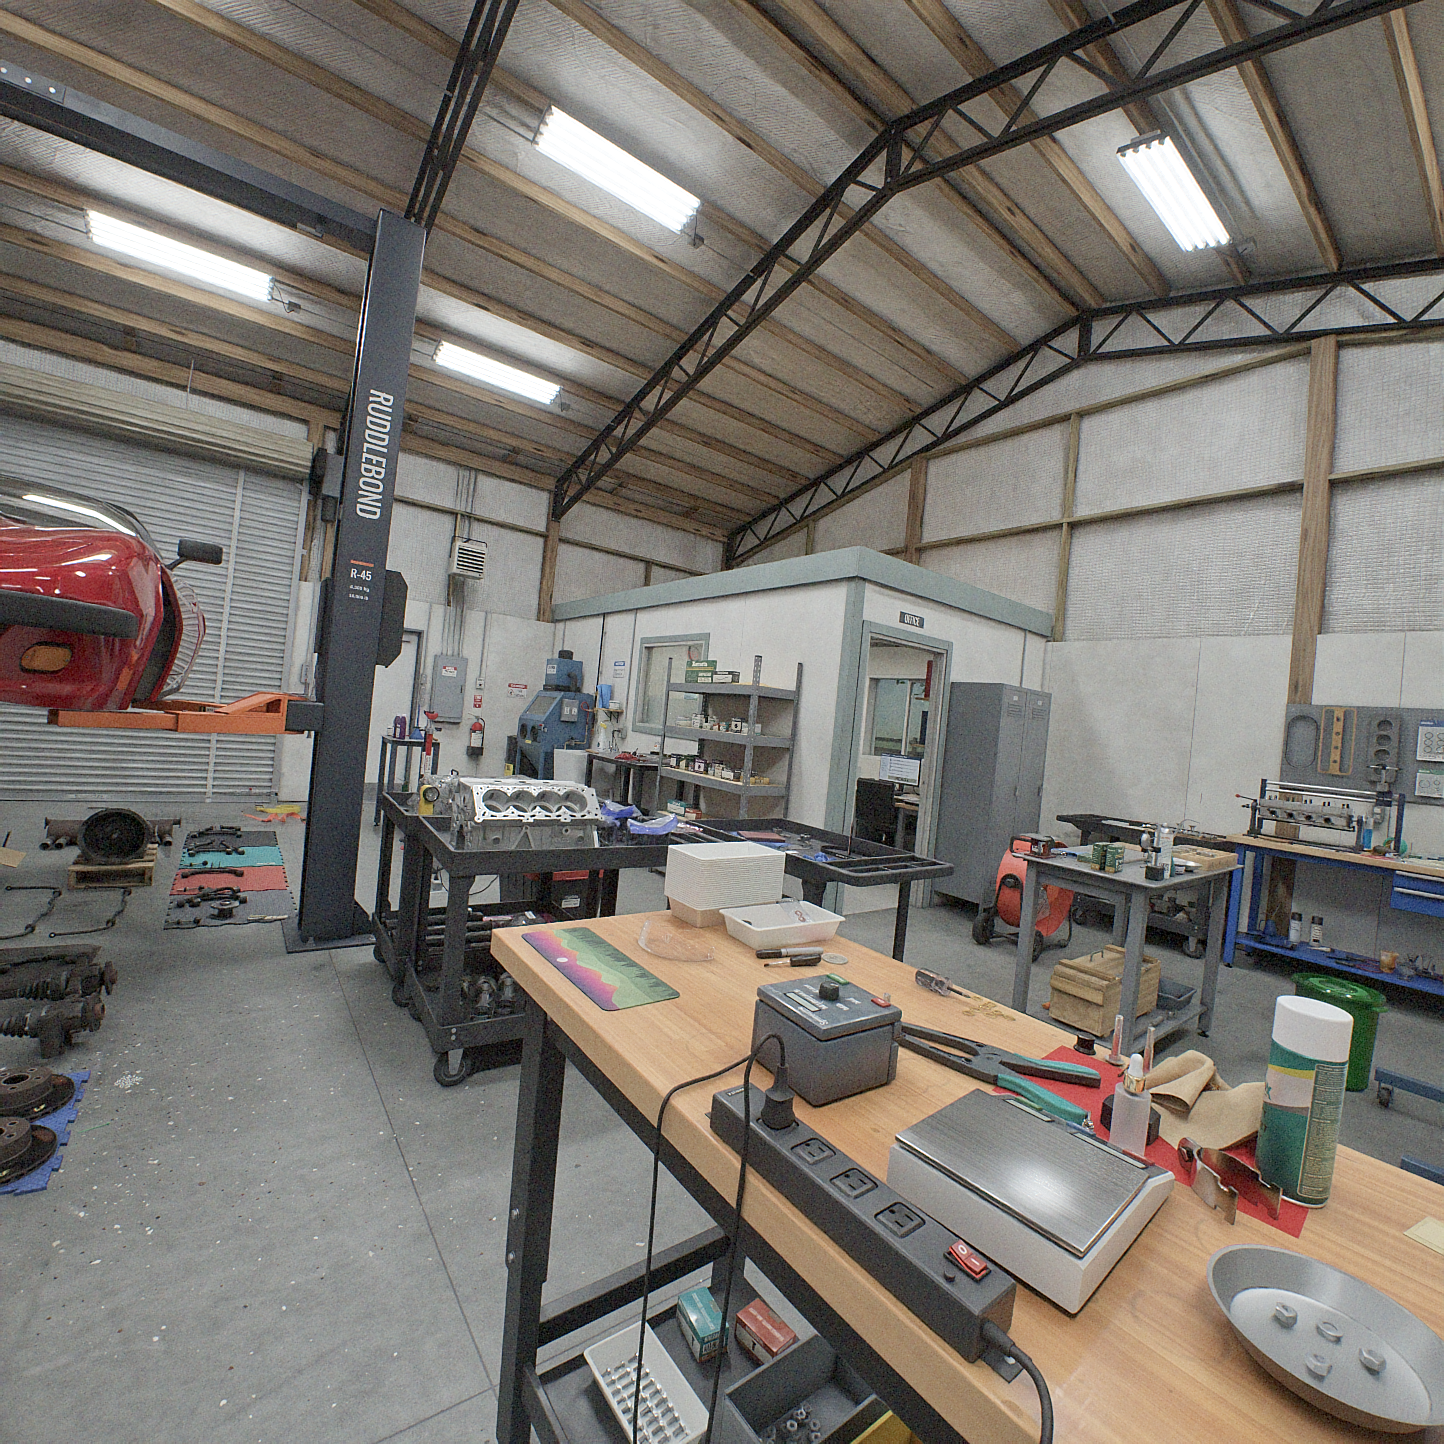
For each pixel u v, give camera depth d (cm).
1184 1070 76.0
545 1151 109.6
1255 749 485.6
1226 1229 56.7
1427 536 424.4
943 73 402.7
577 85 417.5
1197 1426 38.6
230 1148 181.6
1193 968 430.9
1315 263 477.9
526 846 240.4
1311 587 465.5
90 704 173.8
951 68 397.4
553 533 866.9
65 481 574.9
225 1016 252.8
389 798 305.3
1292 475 488.2
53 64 375.6
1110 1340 44.7
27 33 351.0
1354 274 454.1
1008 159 460.5
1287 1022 62.6
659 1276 127.9
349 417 350.6
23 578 144.0
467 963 283.5
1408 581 431.5
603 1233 167.5
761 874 136.6
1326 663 455.5
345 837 339.8
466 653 807.5
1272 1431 38.4
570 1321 116.4
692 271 568.9
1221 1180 63.1
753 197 503.0
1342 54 316.3
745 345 657.6
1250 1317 45.9
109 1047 221.7
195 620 354.2
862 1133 67.6
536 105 416.3
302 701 318.2
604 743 655.2
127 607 173.9
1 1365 113.8
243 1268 143.8
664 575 986.6
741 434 803.2
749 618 551.0
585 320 614.7
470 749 801.8
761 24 378.2
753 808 527.8
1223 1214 58.7
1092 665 586.6
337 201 483.5
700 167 477.3
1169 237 495.5
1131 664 560.5
